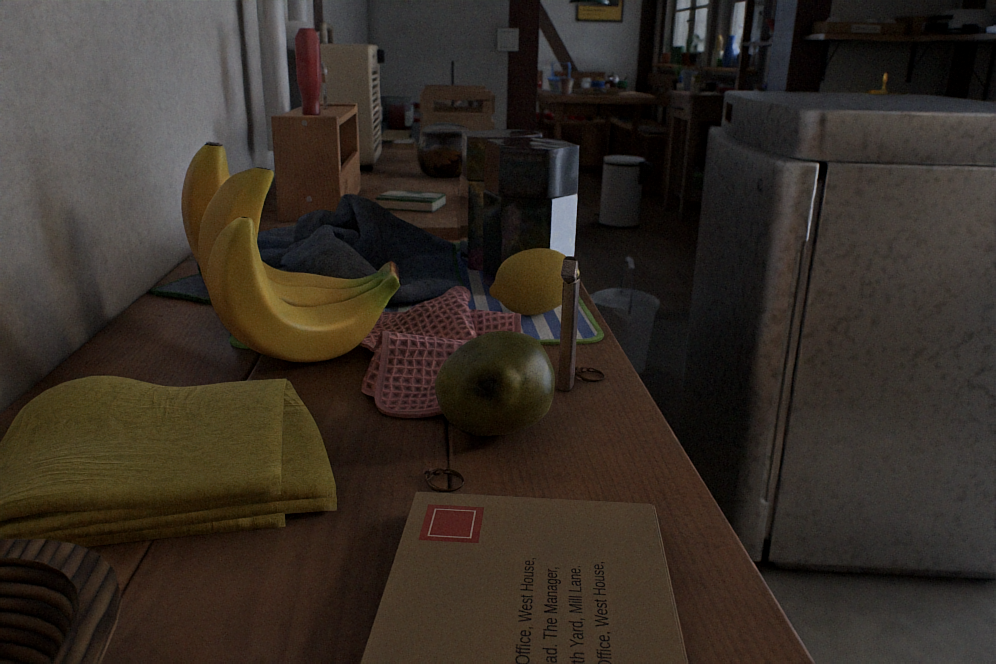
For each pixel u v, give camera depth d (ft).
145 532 1.181
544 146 2.278
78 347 1.947
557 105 20.373
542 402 1.438
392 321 2.020
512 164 2.247
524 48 10.210
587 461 1.438
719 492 5.924
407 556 1.086
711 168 6.332
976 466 5.350
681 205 17.793
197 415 1.403
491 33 10.128
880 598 5.519
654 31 24.905
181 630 1.004
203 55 2.997
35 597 0.862
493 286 2.151
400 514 1.263
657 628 0.960
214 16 3.148
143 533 1.181
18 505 1.117
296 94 4.956
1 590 0.866
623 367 1.872
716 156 6.130
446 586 1.027
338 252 2.189
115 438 1.322
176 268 2.625
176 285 2.384
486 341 1.453
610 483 1.366
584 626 0.960
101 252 2.083
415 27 10.043
